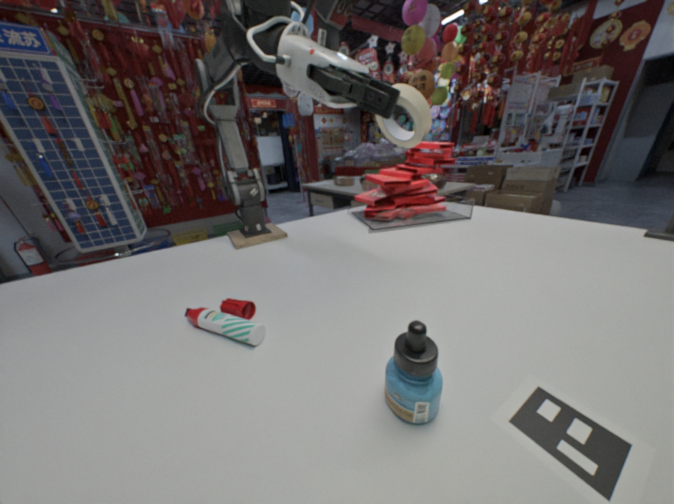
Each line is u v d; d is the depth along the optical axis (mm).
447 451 183
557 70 4224
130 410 233
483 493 160
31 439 215
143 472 185
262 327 304
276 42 312
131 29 2505
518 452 179
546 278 394
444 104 5493
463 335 291
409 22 3075
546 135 4028
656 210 3186
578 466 169
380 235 650
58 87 1162
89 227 1378
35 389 264
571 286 369
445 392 226
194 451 195
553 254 472
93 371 281
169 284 472
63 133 1216
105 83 2400
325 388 239
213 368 272
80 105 1221
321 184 2434
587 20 3239
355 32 4769
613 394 214
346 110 9550
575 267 420
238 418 218
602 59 4312
